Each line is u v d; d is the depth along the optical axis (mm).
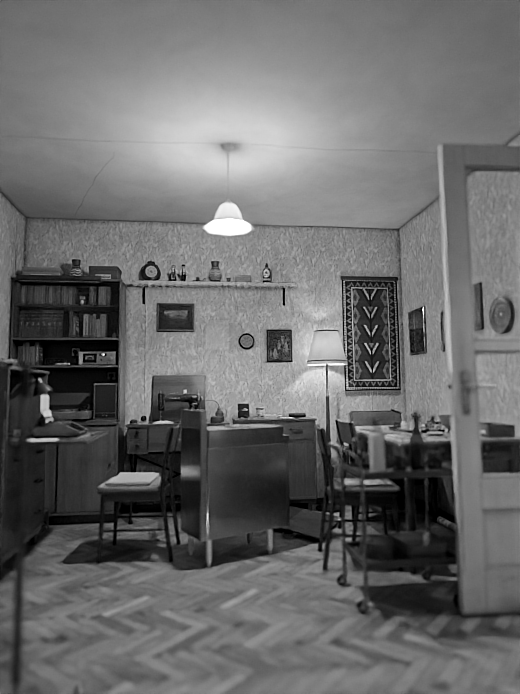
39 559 3215
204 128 3068
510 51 2399
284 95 2735
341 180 3861
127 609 2460
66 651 2067
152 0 2065
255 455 3266
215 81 2605
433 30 2252
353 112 2910
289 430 4334
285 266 4872
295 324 4829
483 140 3264
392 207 4447
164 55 2401
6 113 2887
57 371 4499
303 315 4848
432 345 4348
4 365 3049
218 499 3104
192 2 2078
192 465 3163
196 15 2149
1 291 4024
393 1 2080
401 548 2585
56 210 4424
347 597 2573
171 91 2688
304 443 4340
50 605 2517
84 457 4090
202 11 2127
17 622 1461
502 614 2360
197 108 2852
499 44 2349
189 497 3182
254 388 4721
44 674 1900
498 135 3202
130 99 2759
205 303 4739
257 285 4663
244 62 2457
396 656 1999
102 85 2632
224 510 3119
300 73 2546
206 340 4707
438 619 2316
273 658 1995
